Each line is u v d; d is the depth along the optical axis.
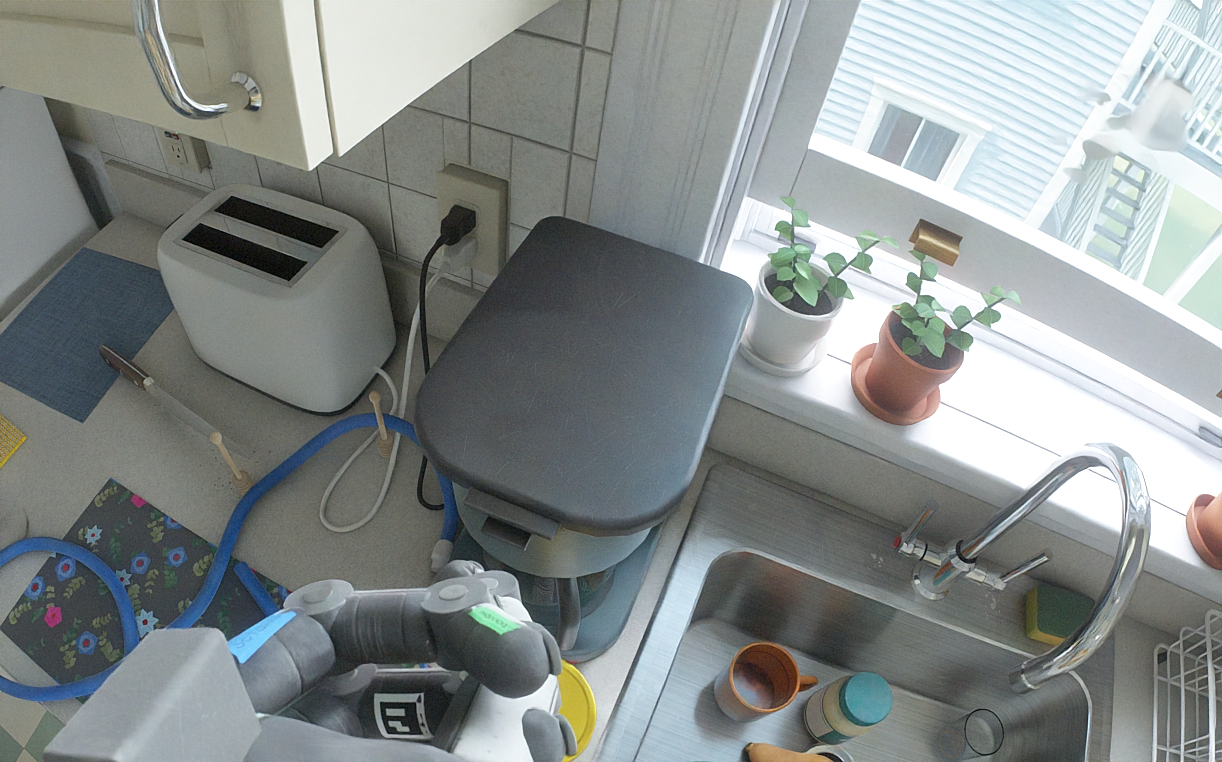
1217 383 0.537
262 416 0.762
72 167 0.938
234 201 0.717
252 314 0.645
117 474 0.683
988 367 0.718
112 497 0.663
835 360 0.668
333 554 0.678
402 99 0.319
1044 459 0.633
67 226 0.890
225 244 0.691
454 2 0.319
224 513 0.682
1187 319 0.524
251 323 0.657
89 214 0.926
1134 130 0.435
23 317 0.788
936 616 0.726
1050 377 0.727
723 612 0.874
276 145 0.273
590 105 0.555
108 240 0.900
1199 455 0.696
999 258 0.562
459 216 0.656
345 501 0.716
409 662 0.146
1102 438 0.682
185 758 0.071
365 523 0.705
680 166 0.556
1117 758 0.636
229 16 0.224
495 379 0.447
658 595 0.706
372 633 0.142
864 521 0.789
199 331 0.717
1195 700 0.687
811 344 0.612
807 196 0.600
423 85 0.331
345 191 0.745
